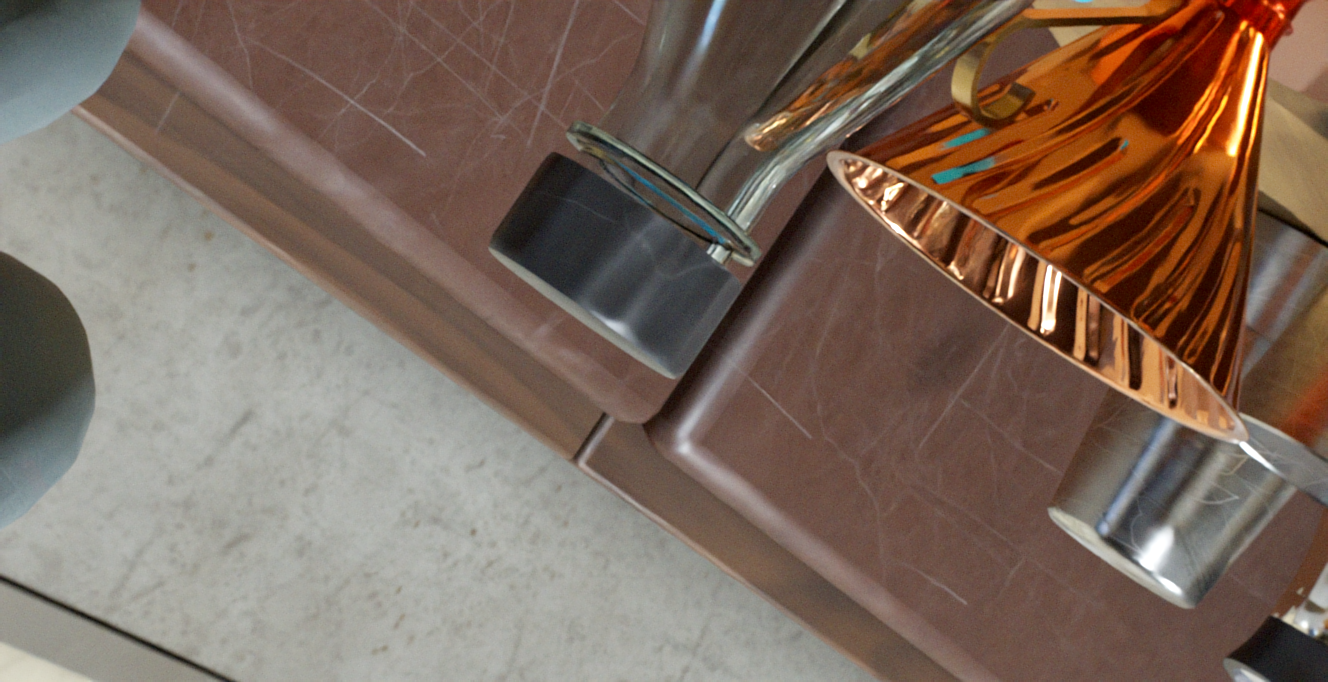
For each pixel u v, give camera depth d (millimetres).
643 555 1659
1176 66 668
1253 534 895
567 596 1619
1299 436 722
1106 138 653
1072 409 1766
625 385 1393
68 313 163
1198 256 654
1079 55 674
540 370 1402
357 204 1192
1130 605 1974
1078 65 671
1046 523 1815
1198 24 675
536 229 394
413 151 1196
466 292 1274
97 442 1277
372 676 1516
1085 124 657
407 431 1439
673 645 1732
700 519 1578
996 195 642
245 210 1195
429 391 1437
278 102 1123
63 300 163
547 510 1564
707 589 1731
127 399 1278
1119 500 883
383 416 1419
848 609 1756
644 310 391
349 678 1501
